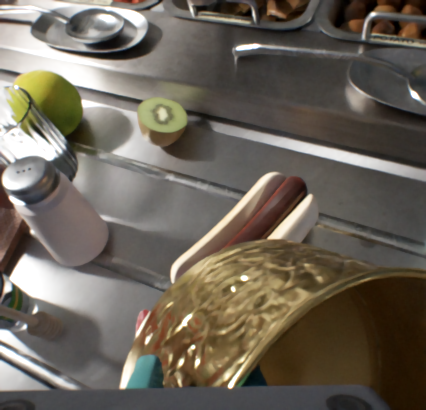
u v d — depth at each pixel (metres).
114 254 0.364
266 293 0.127
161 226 0.371
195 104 0.411
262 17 0.515
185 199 0.382
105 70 0.425
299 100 0.353
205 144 0.413
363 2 0.443
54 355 0.325
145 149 0.423
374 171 0.364
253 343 0.108
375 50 0.353
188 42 0.420
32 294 0.357
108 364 0.314
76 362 0.319
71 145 0.440
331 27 0.389
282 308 0.115
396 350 0.207
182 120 0.400
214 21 0.427
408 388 0.199
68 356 0.323
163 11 0.458
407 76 0.324
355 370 0.225
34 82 0.394
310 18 0.402
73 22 0.454
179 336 0.139
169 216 0.375
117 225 0.380
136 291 0.342
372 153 0.377
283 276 0.133
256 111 0.380
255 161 0.391
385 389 0.214
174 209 0.378
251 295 0.130
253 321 0.116
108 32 0.445
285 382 0.226
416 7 0.434
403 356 0.201
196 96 0.399
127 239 0.370
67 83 0.415
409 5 0.408
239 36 0.411
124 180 0.406
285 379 0.226
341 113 0.339
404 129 0.323
